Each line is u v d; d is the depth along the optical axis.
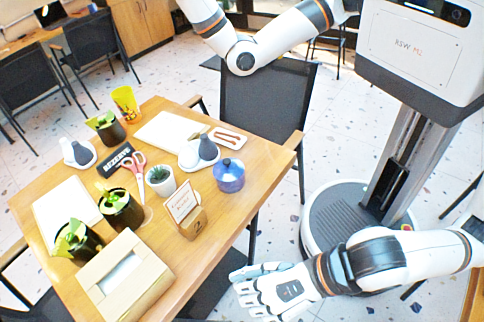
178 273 0.535
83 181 0.753
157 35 3.283
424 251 0.306
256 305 0.376
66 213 0.663
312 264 0.340
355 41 2.783
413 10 0.420
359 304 1.076
